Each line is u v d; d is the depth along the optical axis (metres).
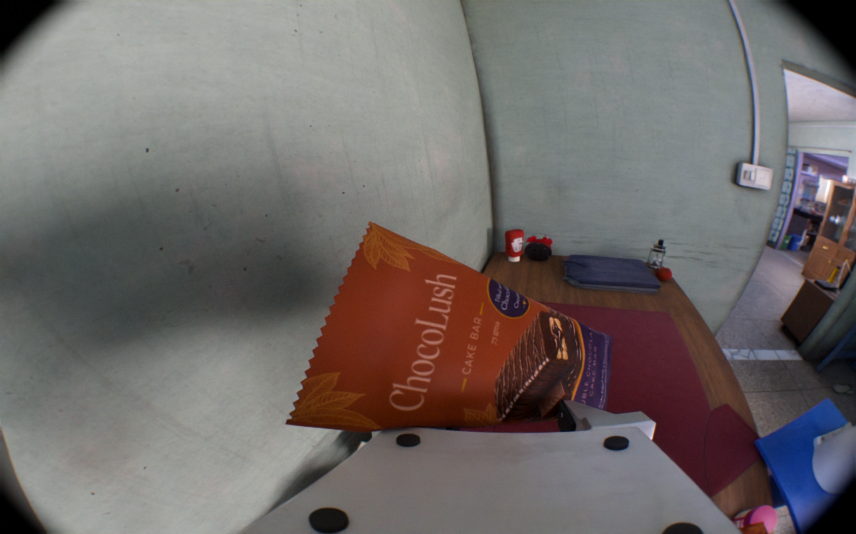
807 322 0.742
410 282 0.081
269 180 0.230
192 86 0.126
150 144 0.120
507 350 0.088
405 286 0.080
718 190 0.690
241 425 0.212
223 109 0.161
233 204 0.202
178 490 0.121
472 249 0.948
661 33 0.398
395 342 0.071
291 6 0.149
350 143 0.322
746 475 0.138
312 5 0.168
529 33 0.629
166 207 0.148
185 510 0.115
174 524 0.093
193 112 0.139
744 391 0.762
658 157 0.754
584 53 0.610
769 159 0.479
